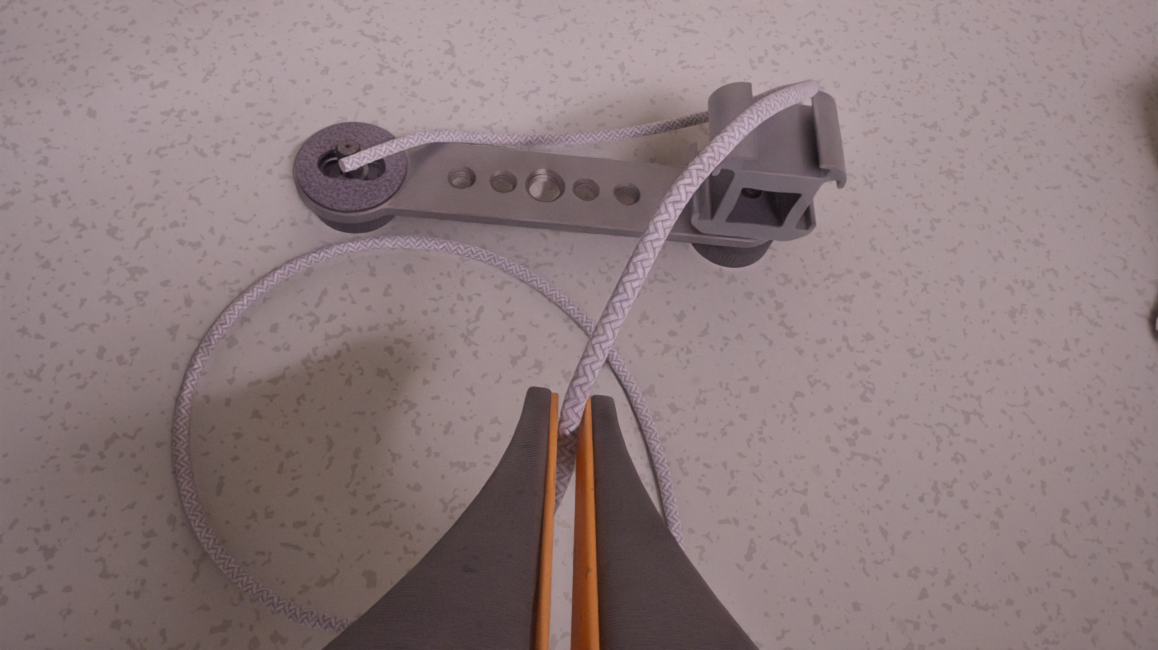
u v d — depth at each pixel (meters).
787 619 0.181
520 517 0.092
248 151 0.216
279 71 0.229
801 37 0.260
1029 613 0.188
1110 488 0.205
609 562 0.088
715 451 0.196
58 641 0.161
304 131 0.221
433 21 0.244
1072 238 0.238
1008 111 0.258
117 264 0.198
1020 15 0.279
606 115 0.236
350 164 0.192
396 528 0.179
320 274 0.203
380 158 0.205
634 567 0.087
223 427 0.184
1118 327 0.227
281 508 0.178
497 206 0.203
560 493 0.119
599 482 0.101
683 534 0.186
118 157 0.211
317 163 0.202
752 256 0.215
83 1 0.232
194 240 0.203
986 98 0.259
